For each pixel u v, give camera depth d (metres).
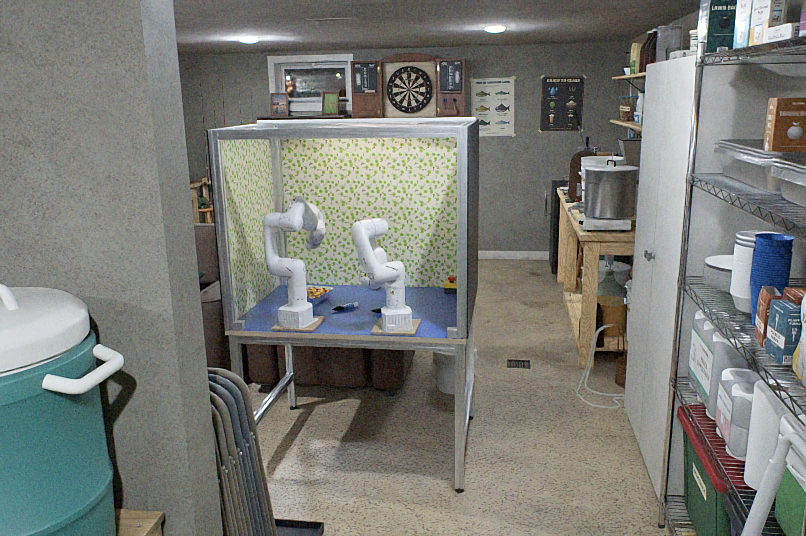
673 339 2.551
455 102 6.725
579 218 4.610
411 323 2.905
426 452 3.347
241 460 1.828
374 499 2.967
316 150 3.496
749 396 1.941
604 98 6.672
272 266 2.956
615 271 4.653
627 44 6.522
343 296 3.441
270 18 4.048
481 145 6.960
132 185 1.237
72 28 1.182
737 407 1.973
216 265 4.416
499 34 5.472
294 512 2.885
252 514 1.916
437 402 3.888
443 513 2.858
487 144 6.949
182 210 1.318
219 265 2.907
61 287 1.310
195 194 6.739
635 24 4.866
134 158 1.223
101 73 1.194
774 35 1.771
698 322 2.409
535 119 6.818
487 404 3.850
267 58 7.060
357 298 3.403
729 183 2.128
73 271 1.298
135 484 1.396
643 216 3.203
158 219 1.245
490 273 6.645
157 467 1.378
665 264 2.739
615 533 2.707
